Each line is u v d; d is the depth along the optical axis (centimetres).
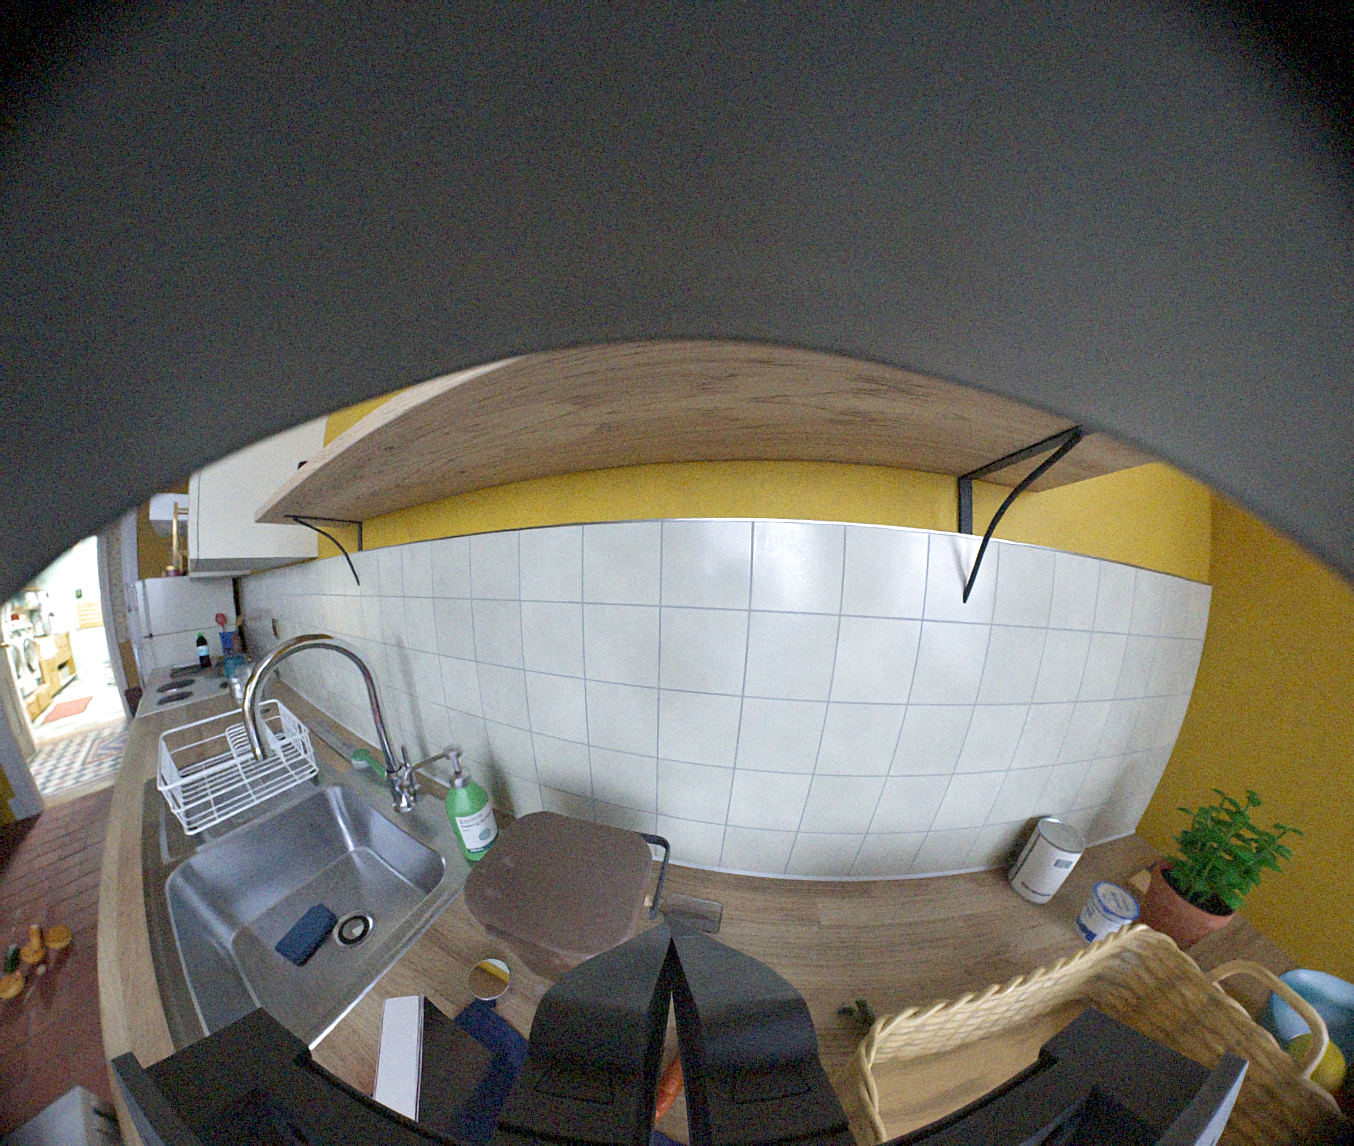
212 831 17.5
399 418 16.6
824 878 32.4
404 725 50.4
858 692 28.9
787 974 20.4
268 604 76.0
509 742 42.0
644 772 36.7
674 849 37.6
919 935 20.6
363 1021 9.3
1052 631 21.3
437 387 14.8
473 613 40.1
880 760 29.0
